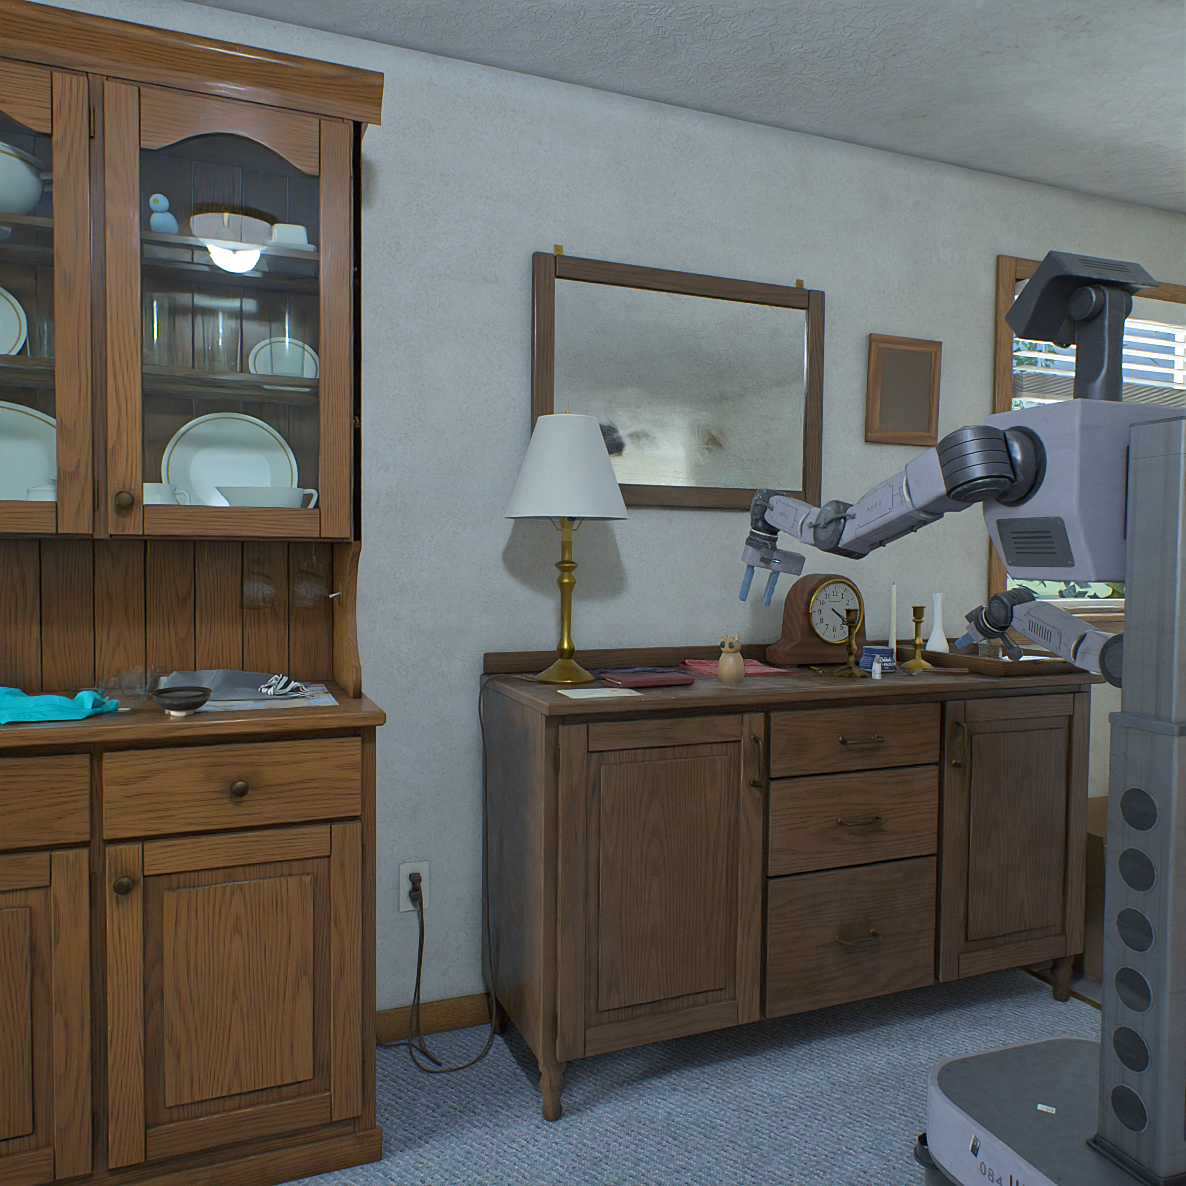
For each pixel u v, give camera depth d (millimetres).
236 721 1605
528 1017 1942
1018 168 2762
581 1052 1875
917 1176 1742
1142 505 1359
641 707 1873
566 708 1812
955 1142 1507
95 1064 1588
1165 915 1312
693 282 2409
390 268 2144
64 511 1617
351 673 1843
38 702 1606
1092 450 1380
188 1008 1624
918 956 2194
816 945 2082
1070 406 1382
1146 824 1339
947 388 2769
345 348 1784
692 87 2303
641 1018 1926
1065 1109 1516
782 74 2236
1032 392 2847
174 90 1674
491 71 2214
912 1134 1869
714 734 1962
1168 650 1321
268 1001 1674
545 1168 1755
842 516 1693
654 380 2391
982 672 2327
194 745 1612
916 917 2187
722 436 2472
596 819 1878
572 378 2307
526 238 2263
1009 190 2829
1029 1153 1403
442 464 2207
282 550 2048
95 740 1525
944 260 2746
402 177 2146
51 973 1549
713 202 2451
